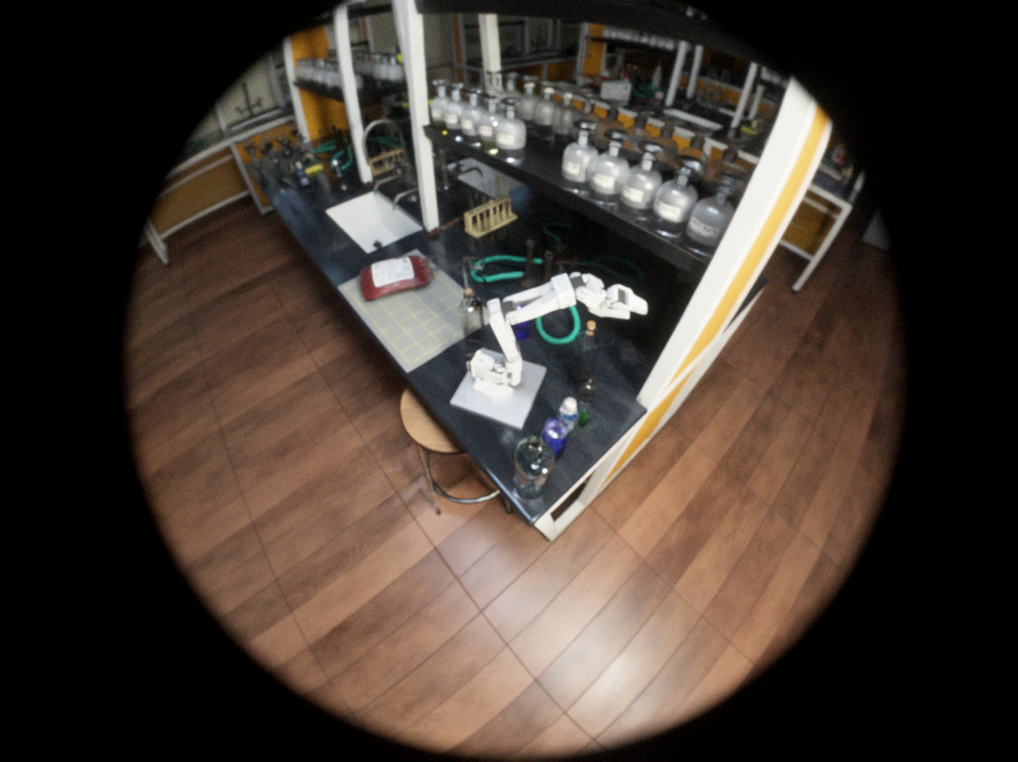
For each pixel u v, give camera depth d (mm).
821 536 1330
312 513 1413
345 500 1454
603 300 652
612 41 2515
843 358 1963
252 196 2984
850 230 3012
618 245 1233
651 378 768
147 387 1788
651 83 2989
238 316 2155
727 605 1198
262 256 2572
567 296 610
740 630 1137
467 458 1582
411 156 1740
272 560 1283
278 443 1609
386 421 1696
